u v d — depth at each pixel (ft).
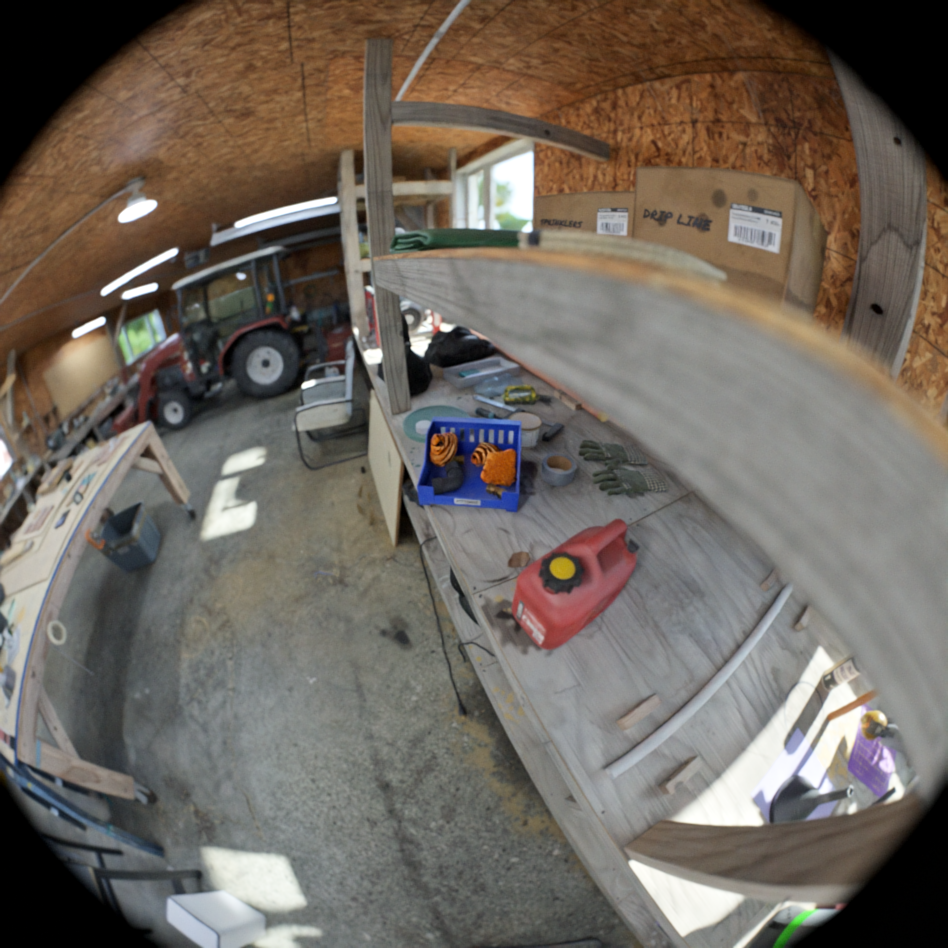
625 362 0.538
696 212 1.134
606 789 1.147
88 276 3.362
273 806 2.488
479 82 2.138
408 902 1.615
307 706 3.954
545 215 2.456
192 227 5.640
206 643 4.438
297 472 8.556
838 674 1.048
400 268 1.884
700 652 1.721
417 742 3.712
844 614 0.207
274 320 10.569
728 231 1.026
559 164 3.583
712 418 0.400
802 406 0.253
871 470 0.171
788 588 1.872
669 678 1.625
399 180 6.218
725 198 0.917
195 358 10.665
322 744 3.503
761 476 0.339
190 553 6.083
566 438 3.750
